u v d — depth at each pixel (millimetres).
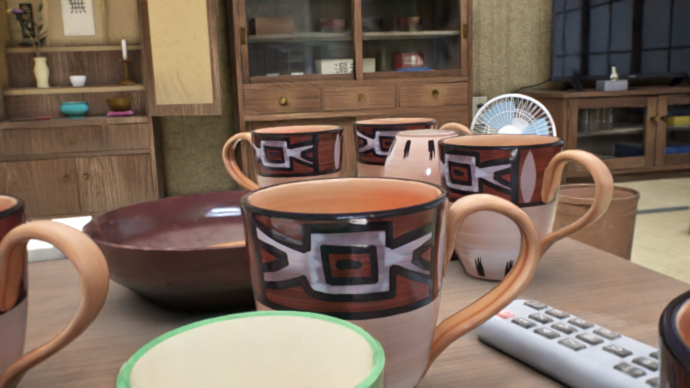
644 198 2367
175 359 188
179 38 2155
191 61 2162
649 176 2731
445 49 2728
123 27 2528
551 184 439
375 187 319
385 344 255
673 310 135
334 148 607
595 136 3084
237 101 2389
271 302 260
